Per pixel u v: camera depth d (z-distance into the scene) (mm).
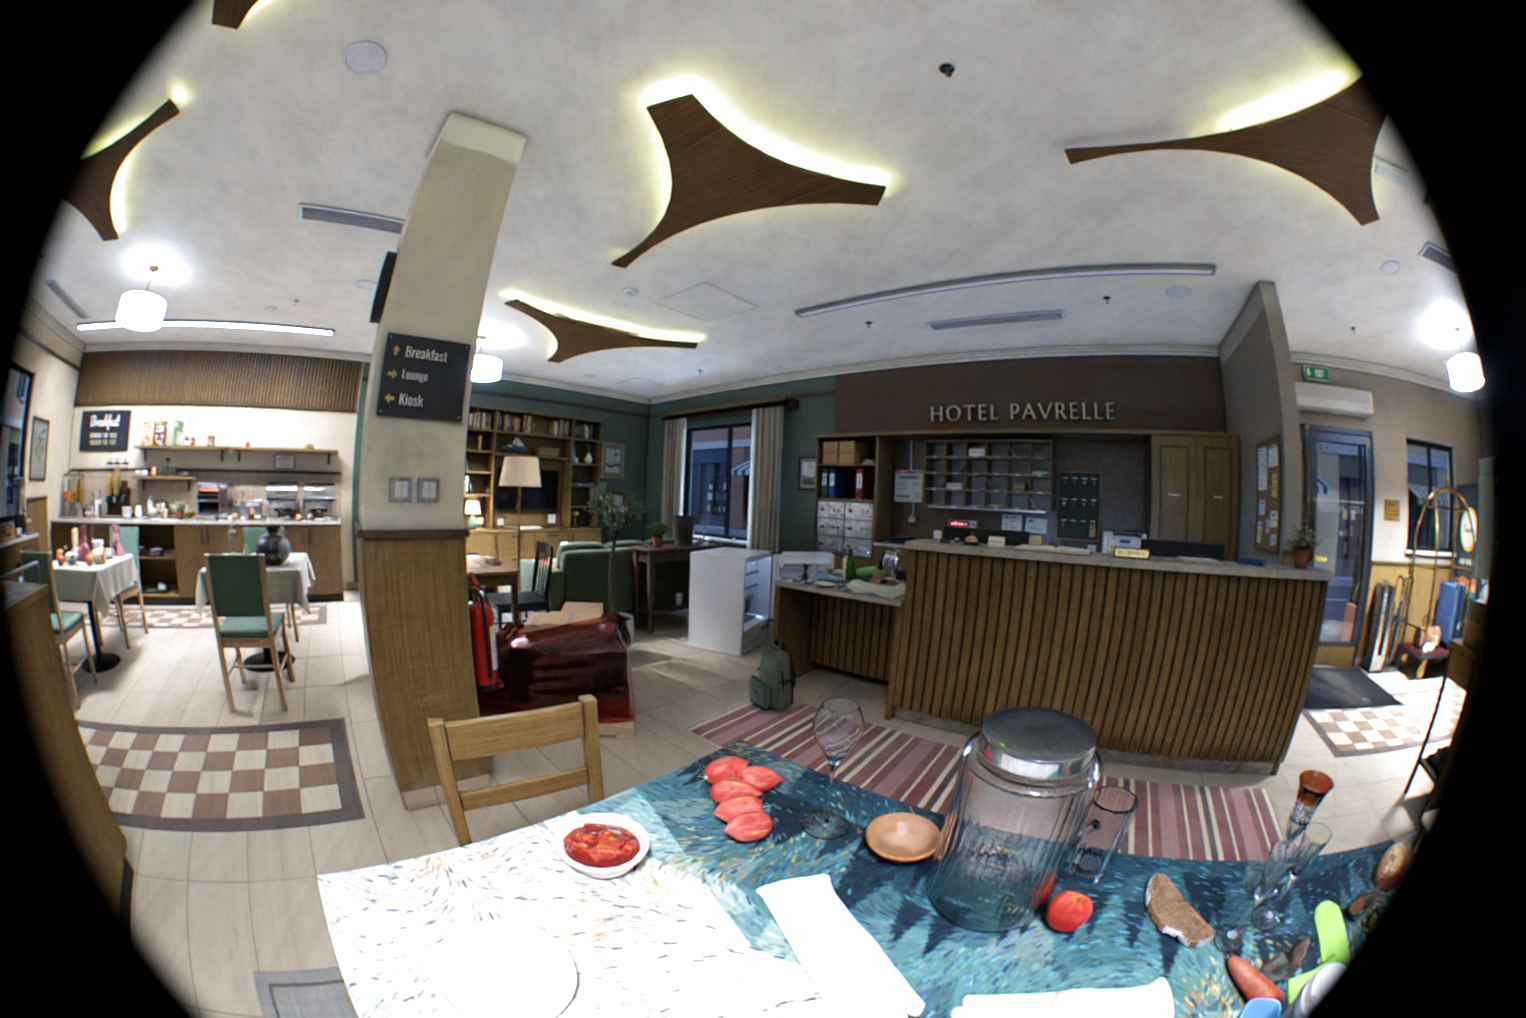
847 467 5243
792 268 3023
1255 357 1838
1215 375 2726
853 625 3196
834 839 637
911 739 2335
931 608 2465
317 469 4018
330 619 3261
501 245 2521
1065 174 1497
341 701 1962
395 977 223
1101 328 3121
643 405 7828
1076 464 3748
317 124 924
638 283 3310
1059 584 2013
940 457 4440
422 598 1440
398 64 837
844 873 552
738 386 6556
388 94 974
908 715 2581
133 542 1350
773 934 432
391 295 1260
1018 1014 229
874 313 3722
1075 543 3754
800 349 4898
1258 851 653
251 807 835
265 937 358
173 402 2271
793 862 582
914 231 2357
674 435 7170
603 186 2026
